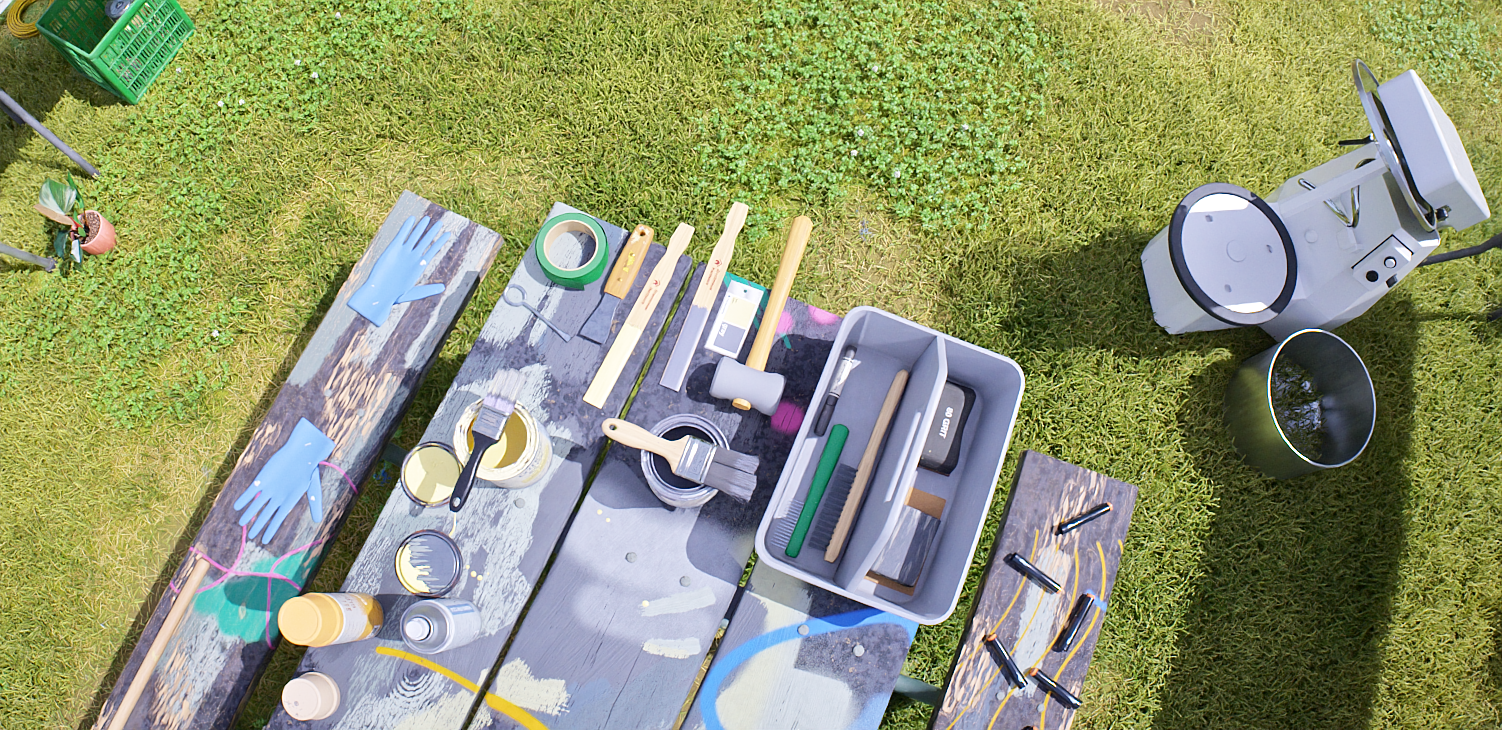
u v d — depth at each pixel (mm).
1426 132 1191
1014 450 1729
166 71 2323
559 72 2281
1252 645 1429
